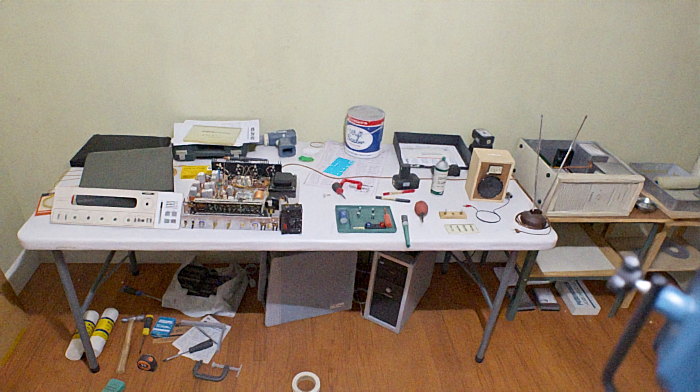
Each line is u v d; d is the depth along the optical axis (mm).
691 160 2475
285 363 1990
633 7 2011
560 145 2240
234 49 1947
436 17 1958
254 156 2007
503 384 1979
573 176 1887
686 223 2180
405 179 1848
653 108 2285
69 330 2042
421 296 2367
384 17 1938
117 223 1511
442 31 1991
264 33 1925
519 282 2186
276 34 1932
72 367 1883
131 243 1471
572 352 2156
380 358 2051
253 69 1998
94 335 1955
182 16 1858
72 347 1893
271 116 2118
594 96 2220
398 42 1998
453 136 2221
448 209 1761
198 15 1862
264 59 1981
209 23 1883
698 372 311
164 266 2451
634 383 2026
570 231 2455
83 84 1959
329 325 2193
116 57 1915
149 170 1684
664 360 334
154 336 2048
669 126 2349
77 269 2377
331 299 2202
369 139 2014
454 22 1976
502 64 2094
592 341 2223
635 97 2244
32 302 2161
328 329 2171
